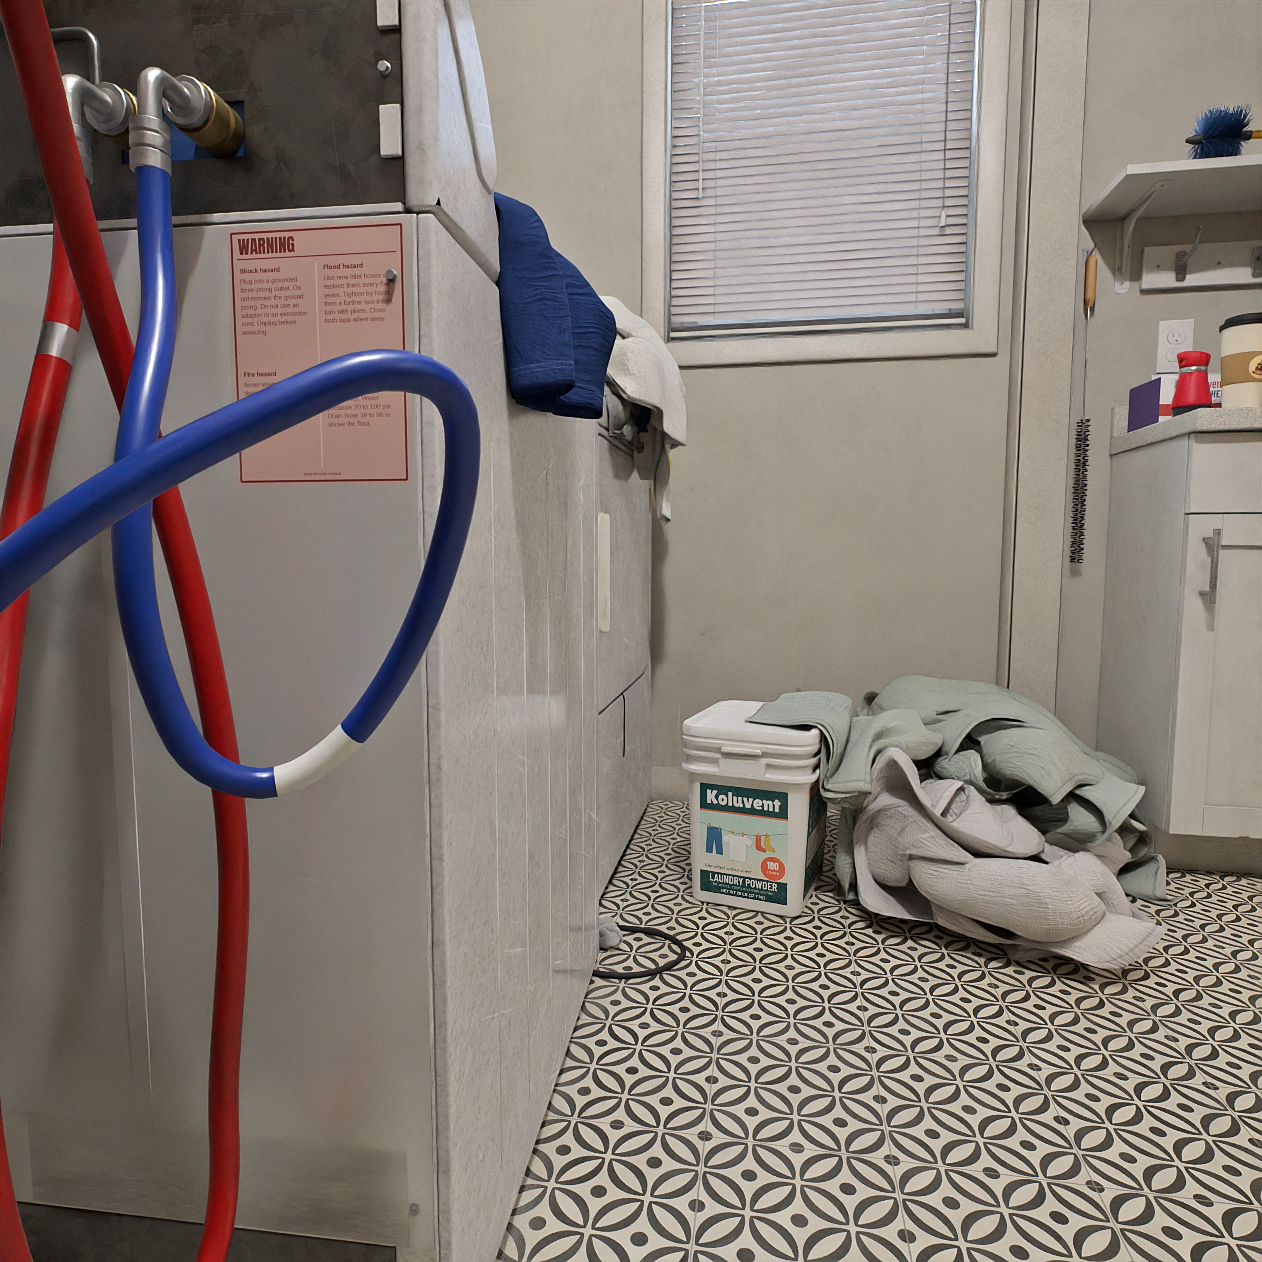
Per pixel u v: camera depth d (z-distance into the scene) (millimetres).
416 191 535
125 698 594
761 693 2074
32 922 623
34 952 625
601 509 1413
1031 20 1793
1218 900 1515
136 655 443
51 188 428
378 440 551
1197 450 1509
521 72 2044
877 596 2001
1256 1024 1116
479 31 2054
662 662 2113
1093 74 1817
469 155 599
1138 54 1797
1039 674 1893
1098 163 1830
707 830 1482
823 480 1999
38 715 606
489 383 662
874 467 1975
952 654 1981
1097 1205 805
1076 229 1797
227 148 554
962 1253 750
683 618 2093
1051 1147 884
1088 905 1208
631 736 1764
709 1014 1140
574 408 814
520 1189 826
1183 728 1555
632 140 2010
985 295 1886
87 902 615
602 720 1458
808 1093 973
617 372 1473
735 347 1999
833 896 1533
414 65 528
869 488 1982
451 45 559
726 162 1998
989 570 1949
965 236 1917
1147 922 1227
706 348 2012
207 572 578
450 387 399
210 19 552
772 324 2002
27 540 317
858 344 1946
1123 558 1800
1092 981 1228
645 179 1999
